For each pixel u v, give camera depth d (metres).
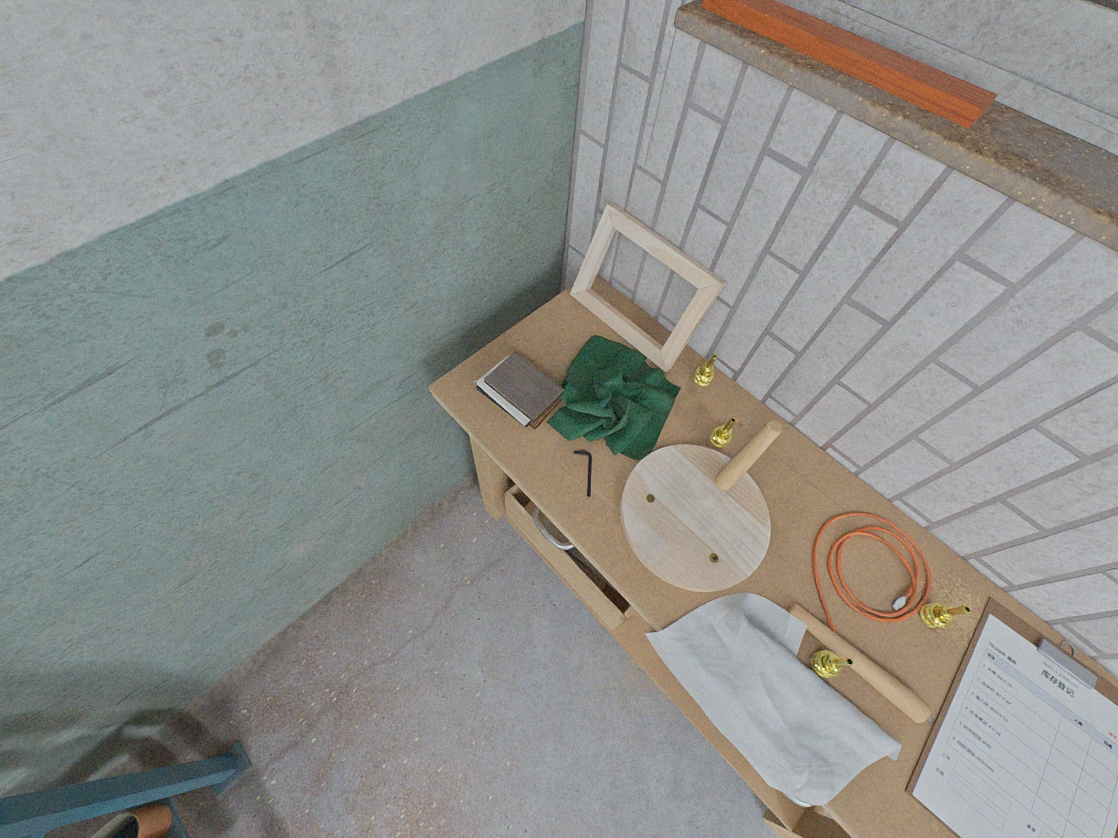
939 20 0.555
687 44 0.664
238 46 0.484
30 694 0.871
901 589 0.792
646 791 1.270
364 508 1.287
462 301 1.003
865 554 0.817
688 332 0.909
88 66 0.422
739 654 0.726
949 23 0.550
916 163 0.555
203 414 0.740
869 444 0.828
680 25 0.646
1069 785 0.670
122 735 1.181
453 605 1.469
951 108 0.525
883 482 0.853
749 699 0.703
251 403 0.791
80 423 0.618
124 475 0.713
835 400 0.826
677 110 0.731
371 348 0.904
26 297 0.497
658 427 0.917
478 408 0.925
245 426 0.814
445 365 1.113
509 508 1.359
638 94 0.763
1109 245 0.472
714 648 0.739
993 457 0.686
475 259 0.945
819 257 0.702
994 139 0.518
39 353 0.537
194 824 1.208
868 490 0.872
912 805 0.657
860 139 0.581
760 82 0.625
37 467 0.617
